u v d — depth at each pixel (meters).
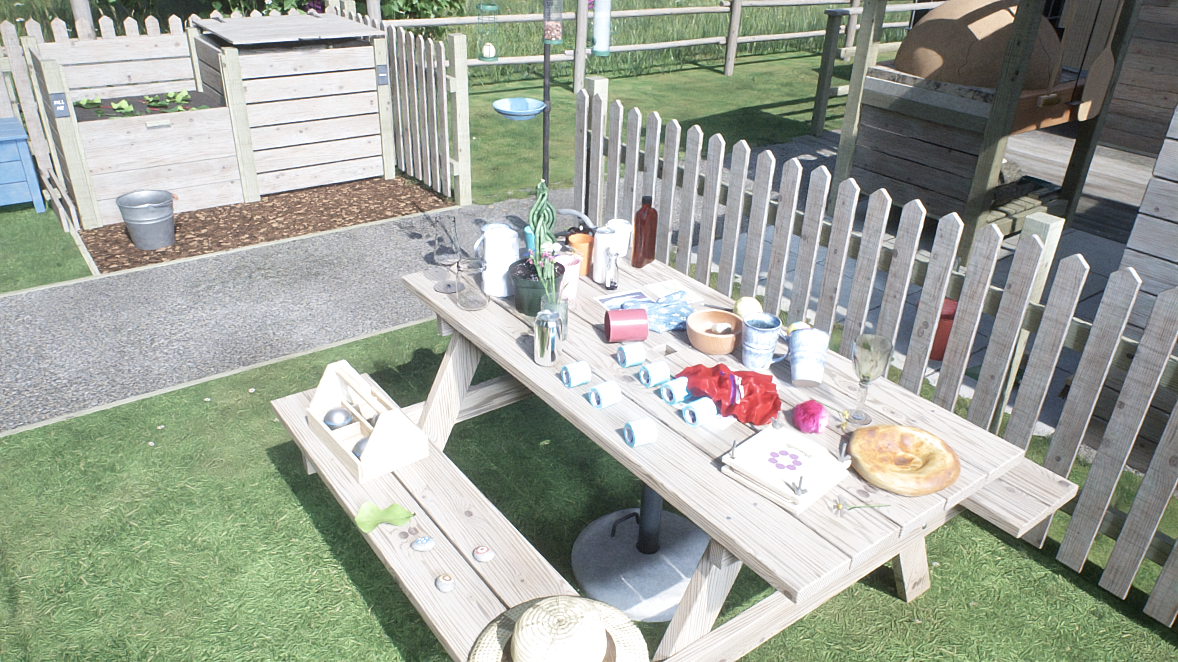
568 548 2.501
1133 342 2.176
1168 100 6.510
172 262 4.181
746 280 3.196
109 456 2.802
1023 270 2.322
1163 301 2.060
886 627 2.280
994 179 4.335
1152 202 2.714
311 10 5.575
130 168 4.550
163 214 4.263
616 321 2.092
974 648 2.228
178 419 3.004
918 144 4.615
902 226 2.593
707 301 2.373
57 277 3.985
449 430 2.453
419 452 2.124
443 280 2.426
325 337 3.583
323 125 5.086
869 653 2.199
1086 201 5.641
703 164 6.046
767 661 2.159
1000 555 2.549
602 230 2.404
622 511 2.574
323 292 3.965
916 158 4.646
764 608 1.786
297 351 3.469
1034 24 3.972
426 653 2.143
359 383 2.278
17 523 2.502
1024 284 2.330
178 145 4.649
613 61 8.906
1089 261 4.686
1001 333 2.421
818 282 4.287
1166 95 6.512
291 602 2.275
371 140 5.307
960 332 2.526
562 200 5.243
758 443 1.702
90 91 4.980
